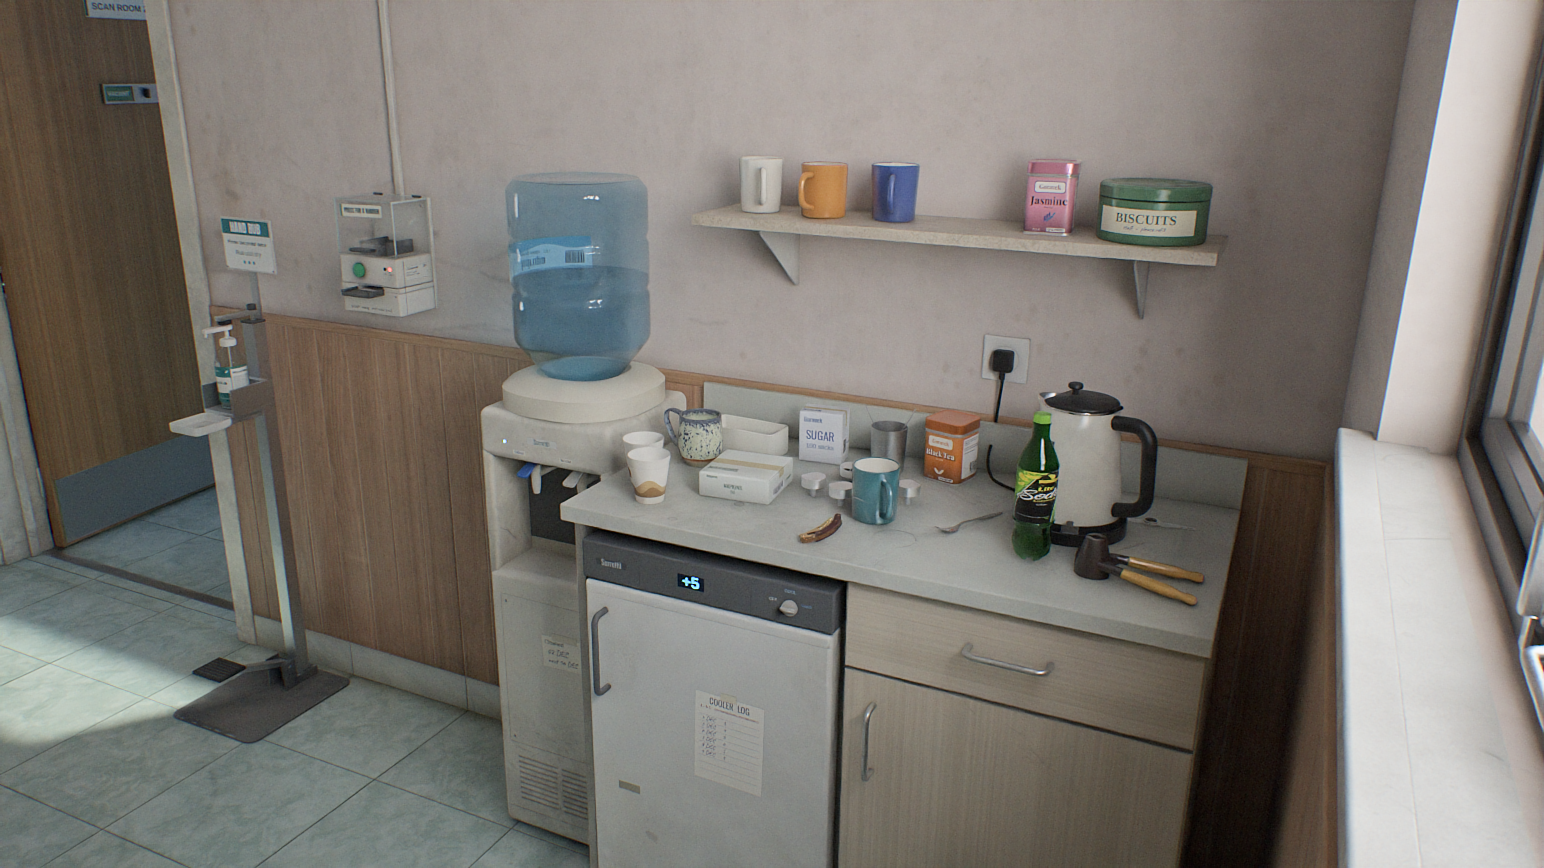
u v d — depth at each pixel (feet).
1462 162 3.441
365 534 9.545
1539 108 3.244
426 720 9.422
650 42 7.165
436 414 8.805
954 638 5.442
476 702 9.499
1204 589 5.302
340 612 9.954
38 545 12.437
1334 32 5.538
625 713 6.484
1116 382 6.466
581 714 7.518
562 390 6.950
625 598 6.249
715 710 6.184
